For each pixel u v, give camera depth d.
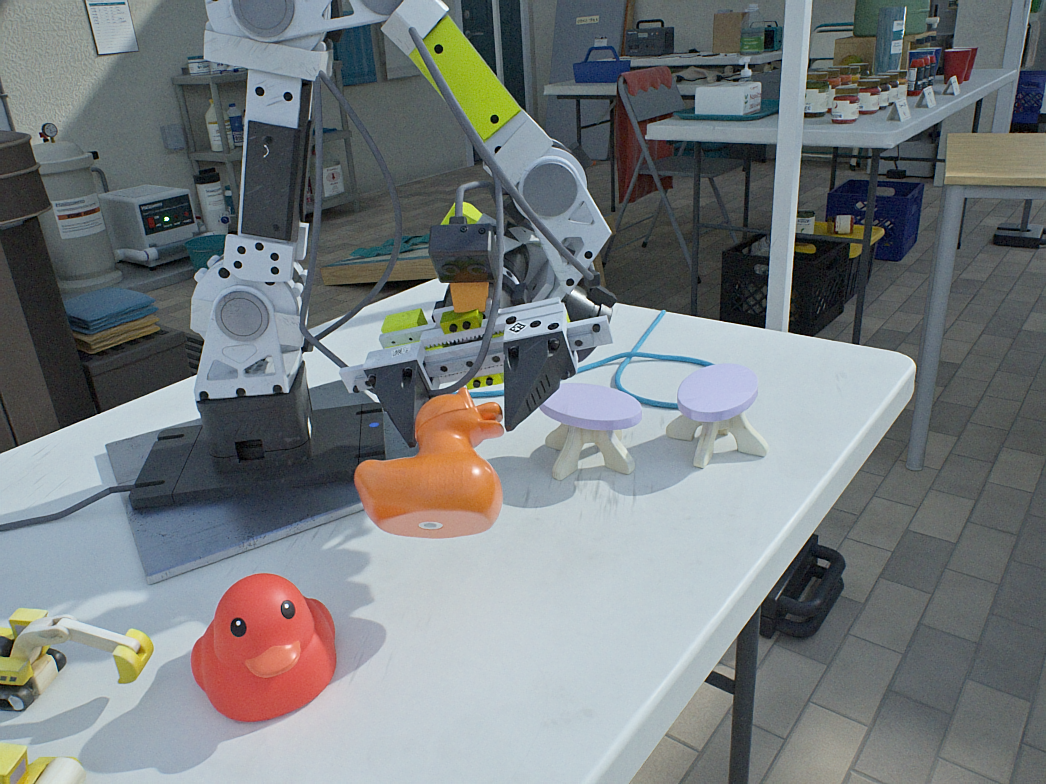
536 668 0.496
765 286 2.983
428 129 6.124
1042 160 1.832
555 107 6.556
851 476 0.726
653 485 0.675
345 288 3.763
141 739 0.466
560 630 0.525
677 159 3.641
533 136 0.617
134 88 4.371
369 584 0.581
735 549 0.590
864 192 3.841
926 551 1.748
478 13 6.299
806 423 0.753
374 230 4.766
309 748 0.453
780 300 1.395
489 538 0.622
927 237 3.885
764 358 0.894
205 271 0.657
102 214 3.863
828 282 2.853
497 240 0.603
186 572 0.608
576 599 0.552
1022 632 1.513
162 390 0.925
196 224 4.191
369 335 1.042
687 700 0.509
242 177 0.617
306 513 0.653
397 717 0.469
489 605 0.552
